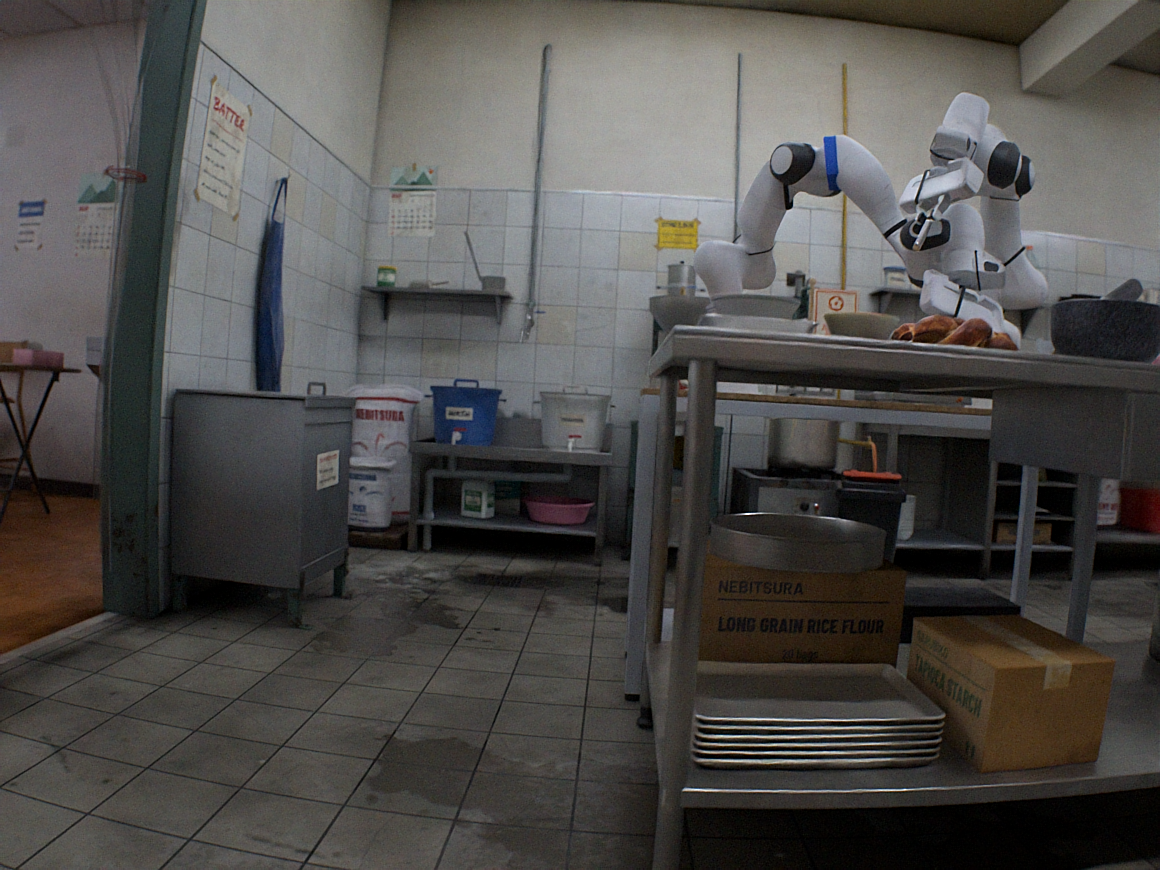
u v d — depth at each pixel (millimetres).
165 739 1442
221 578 2319
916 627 1365
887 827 1294
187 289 2396
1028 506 2220
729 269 2017
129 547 2208
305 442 2329
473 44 4175
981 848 1195
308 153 3290
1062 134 4063
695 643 1053
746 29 4123
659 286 4049
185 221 2341
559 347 4177
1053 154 4067
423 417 4205
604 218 4161
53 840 1009
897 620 1454
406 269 4200
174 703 1628
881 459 4124
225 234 2622
